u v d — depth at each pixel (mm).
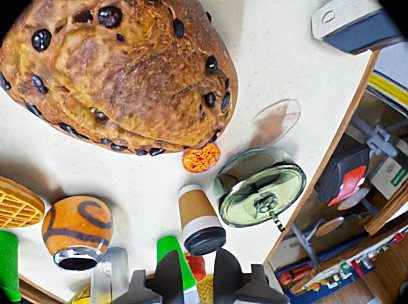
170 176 329
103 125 155
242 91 263
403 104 515
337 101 326
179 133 168
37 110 133
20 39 95
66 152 245
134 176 306
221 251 102
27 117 202
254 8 198
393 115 1750
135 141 169
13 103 187
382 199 2706
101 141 167
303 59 255
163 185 338
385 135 1217
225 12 194
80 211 260
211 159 317
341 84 303
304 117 328
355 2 168
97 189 301
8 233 300
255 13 202
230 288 88
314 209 2622
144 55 119
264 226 577
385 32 179
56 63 107
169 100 145
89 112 145
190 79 146
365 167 1137
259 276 86
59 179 268
